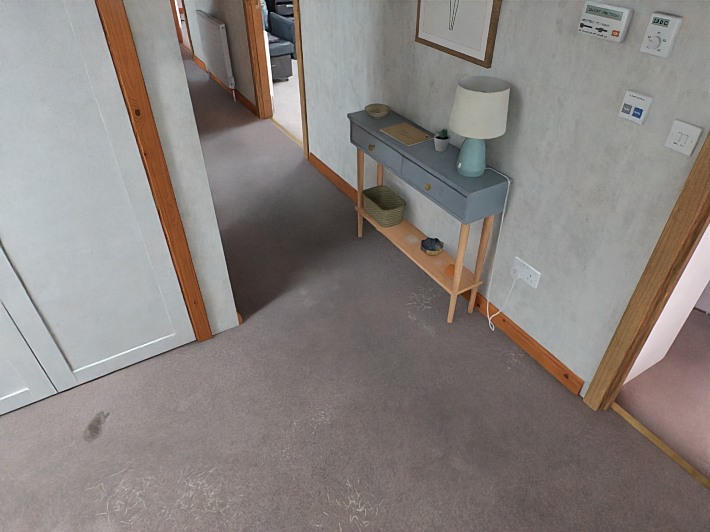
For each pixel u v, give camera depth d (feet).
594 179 5.734
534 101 6.113
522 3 5.796
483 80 6.471
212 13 16.103
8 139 5.106
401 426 6.699
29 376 6.706
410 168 7.559
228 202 11.334
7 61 4.749
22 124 5.099
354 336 8.017
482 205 6.794
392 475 6.148
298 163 12.870
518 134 6.513
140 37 5.207
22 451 6.403
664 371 7.426
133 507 5.833
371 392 7.144
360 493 5.968
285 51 17.014
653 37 4.552
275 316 8.386
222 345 7.868
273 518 5.735
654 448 6.420
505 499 5.903
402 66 8.210
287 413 6.866
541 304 7.184
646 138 5.041
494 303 8.143
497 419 6.780
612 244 5.808
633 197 5.381
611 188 5.579
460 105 6.181
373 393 7.130
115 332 7.076
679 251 5.126
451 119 6.436
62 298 6.373
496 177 6.804
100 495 5.946
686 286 6.226
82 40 4.954
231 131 14.513
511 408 6.920
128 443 6.499
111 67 5.219
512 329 7.867
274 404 6.984
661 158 4.974
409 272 9.311
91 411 6.891
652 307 5.616
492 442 6.504
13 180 5.337
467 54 6.738
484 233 7.366
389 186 9.863
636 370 7.178
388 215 9.002
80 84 5.177
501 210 7.094
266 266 9.464
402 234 9.053
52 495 5.944
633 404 6.962
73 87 5.159
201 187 6.519
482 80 6.474
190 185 6.422
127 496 5.938
